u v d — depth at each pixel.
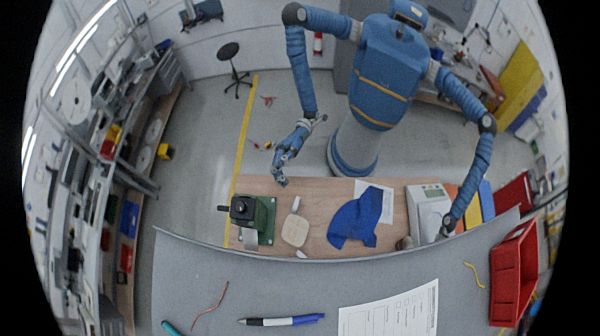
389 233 0.704
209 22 1.769
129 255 1.168
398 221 0.721
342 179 0.831
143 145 1.864
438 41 1.483
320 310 0.202
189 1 1.420
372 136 1.215
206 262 0.234
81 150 0.756
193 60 2.247
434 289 0.184
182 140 2.074
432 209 0.628
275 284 0.222
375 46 0.736
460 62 1.344
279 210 0.787
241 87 2.380
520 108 1.036
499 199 1.094
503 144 1.734
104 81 0.818
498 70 1.297
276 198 0.810
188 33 1.823
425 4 0.981
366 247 0.691
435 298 0.177
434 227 0.593
